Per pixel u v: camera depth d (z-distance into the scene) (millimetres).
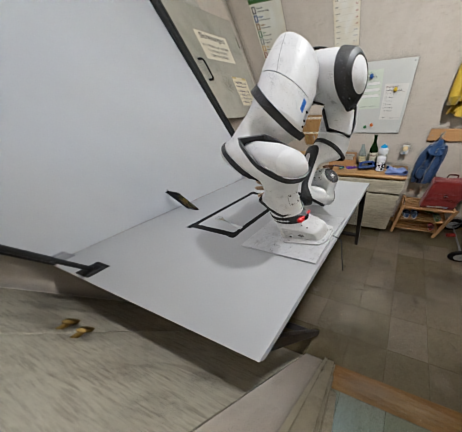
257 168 308
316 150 461
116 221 649
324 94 366
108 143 574
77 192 547
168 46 632
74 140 514
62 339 360
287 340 466
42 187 490
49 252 534
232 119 1054
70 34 459
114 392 267
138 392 282
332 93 357
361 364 903
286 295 420
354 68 312
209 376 400
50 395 228
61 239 547
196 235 635
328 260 1513
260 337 345
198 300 418
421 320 1072
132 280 475
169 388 316
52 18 432
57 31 443
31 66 427
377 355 933
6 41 394
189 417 265
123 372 319
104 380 285
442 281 1296
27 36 412
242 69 927
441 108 974
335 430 724
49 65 446
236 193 935
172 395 300
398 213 1529
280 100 289
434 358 913
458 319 1069
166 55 635
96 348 367
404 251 1569
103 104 541
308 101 322
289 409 368
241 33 934
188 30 681
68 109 490
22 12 400
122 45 540
